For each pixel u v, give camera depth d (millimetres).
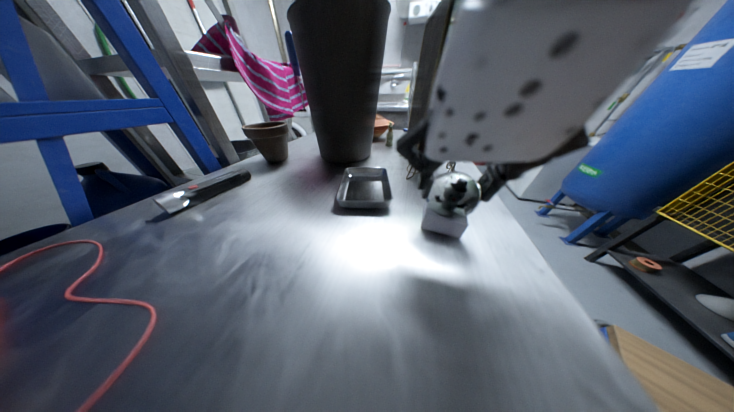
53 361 118
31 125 210
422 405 99
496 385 105
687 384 203
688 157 721
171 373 112
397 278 166
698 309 685
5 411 99
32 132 211
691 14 1032
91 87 284
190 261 187
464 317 137
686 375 209
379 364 114
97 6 237
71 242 211
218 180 305
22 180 797
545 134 108
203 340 126
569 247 1117
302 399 101
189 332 131
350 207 262
